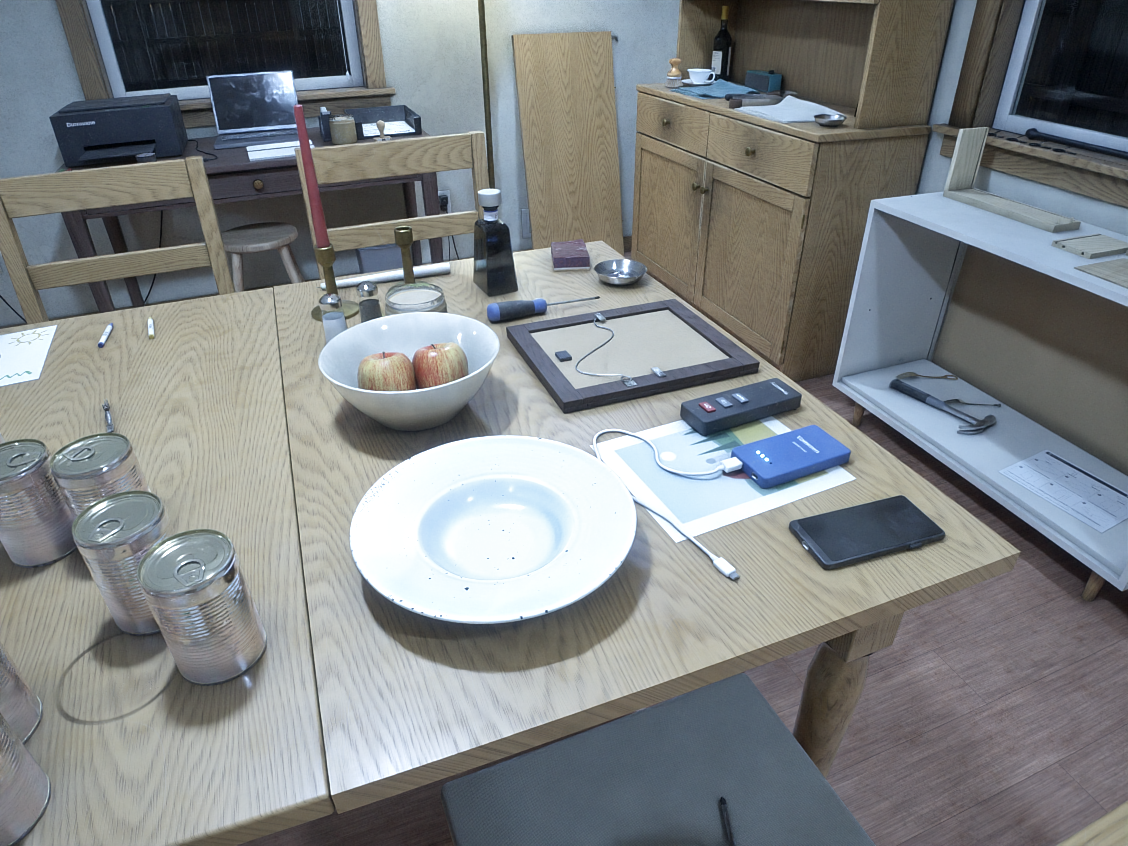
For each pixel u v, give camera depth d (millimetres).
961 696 1442
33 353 1118
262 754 534
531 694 580
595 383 990
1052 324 1982
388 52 2893
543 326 1139
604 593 675
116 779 515
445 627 641
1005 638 1567
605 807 794
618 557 651
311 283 1359
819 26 2555
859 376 2277
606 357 1056
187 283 3054
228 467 851
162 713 564
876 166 2214
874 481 817
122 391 1011
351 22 2855
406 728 554
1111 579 1537
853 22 2403
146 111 2377
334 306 1077
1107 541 1603
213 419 944
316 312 1220
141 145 2422
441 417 891
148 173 1389
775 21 2768
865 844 753
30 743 538
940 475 2084
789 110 2396
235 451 880
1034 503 1724
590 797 805
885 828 1217
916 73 2118
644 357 1055
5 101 2499
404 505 730
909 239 2086
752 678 1491
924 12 2023
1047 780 1281
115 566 586
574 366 1033
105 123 2349
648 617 649
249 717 561
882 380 2254
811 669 894
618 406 963
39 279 1400
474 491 771
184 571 551
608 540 677
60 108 2574
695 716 893
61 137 2321
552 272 1393
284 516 773
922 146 2241
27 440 707
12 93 2495
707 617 648
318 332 1171
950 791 1270
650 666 603
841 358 2237
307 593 677
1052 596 1670
